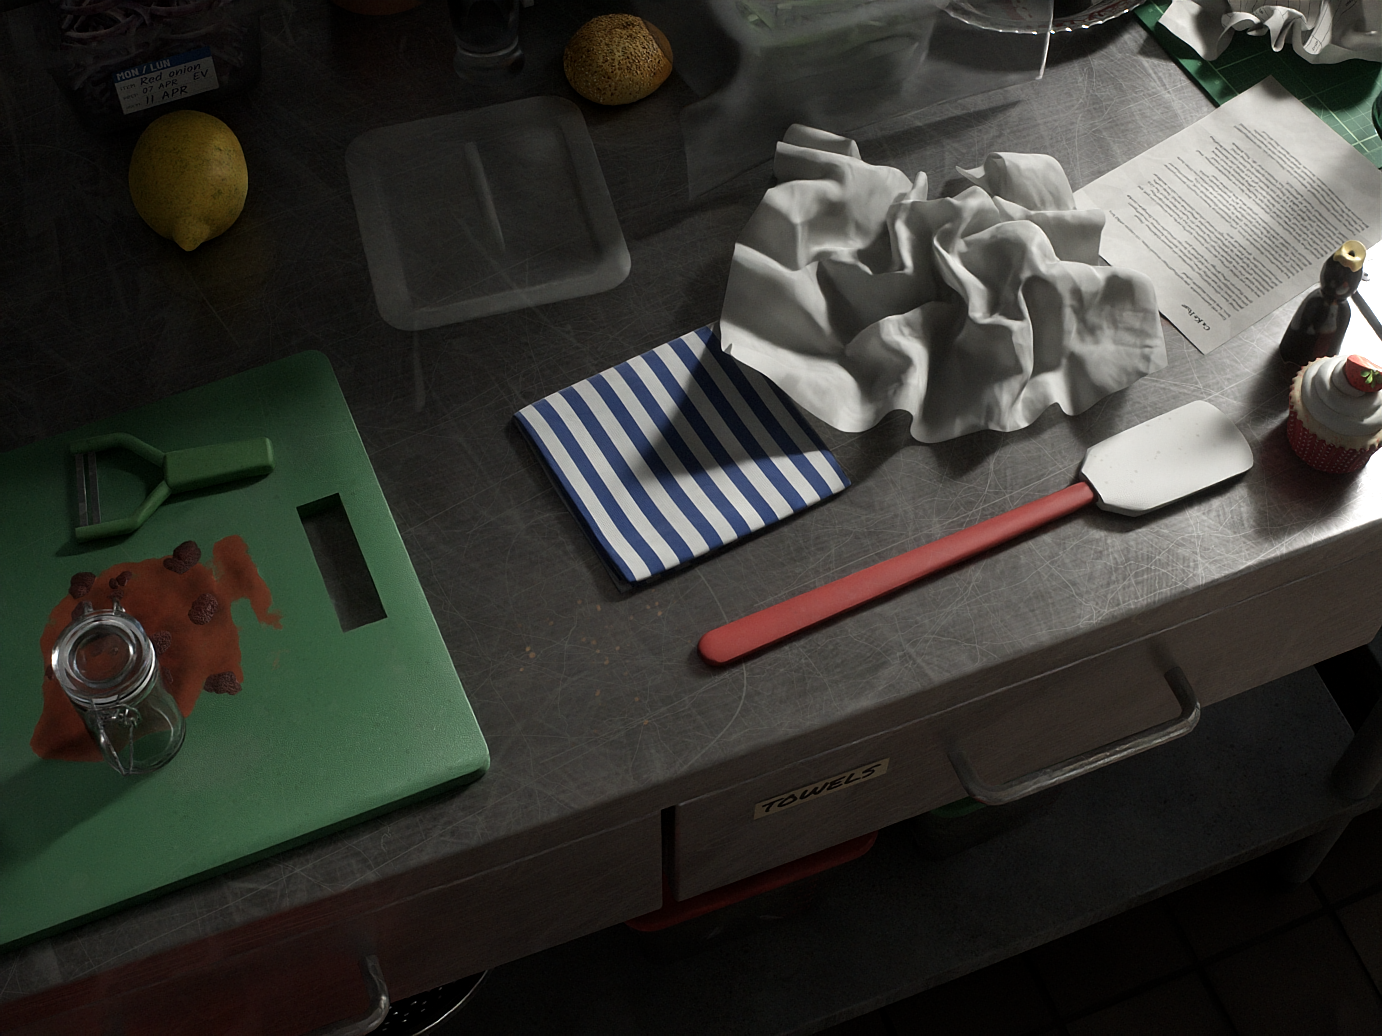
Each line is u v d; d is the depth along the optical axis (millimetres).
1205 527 1147
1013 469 1169
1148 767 1791
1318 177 1294
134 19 1293
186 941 1008
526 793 1055
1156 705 1259
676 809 1106
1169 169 1300
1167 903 1984
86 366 1210
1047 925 1708
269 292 1241
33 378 1205
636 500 1151
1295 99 1333
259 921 1018
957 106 1331
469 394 1198
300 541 1126
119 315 1231
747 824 1160
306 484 1147
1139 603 1119
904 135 1316
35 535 1127
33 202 1284
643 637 1107
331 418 1173
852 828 1231
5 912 1001
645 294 1240
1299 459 1174
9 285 1245
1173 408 1194
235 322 1228
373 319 1229
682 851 1157
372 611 1115
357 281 1246
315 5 1384
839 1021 1687
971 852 1746
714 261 1255
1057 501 1145
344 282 1246
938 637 1107
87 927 1011
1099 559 1135
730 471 1161
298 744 1056
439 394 1198
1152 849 1747
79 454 1151
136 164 1225
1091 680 1180
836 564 1133
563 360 1212
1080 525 1148
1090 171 1299
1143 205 1283
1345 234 1271
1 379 1204
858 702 1085
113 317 1231
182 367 1209
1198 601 1138
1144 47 1364
